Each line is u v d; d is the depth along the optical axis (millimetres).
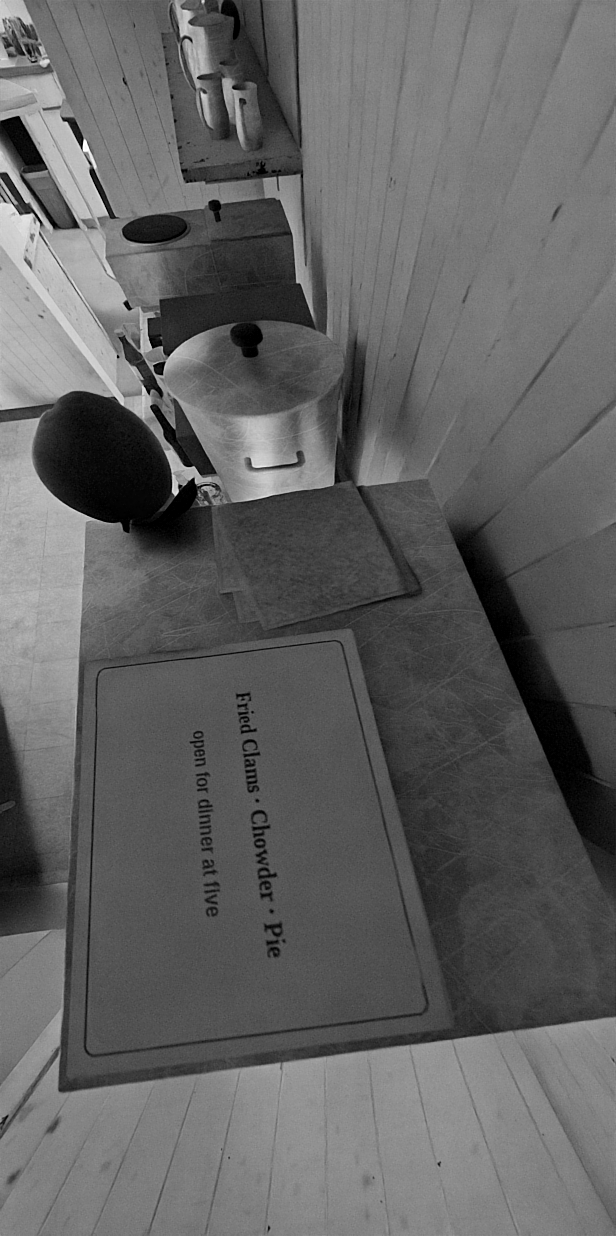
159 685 259
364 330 544
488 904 208
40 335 1784
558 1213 386
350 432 795
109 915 209
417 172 309
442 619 275
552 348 210
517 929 203
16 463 2147
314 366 374
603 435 190
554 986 193
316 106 537
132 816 228
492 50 206
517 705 249
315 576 278
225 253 665
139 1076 186
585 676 242
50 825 1408
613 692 221
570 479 218
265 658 264
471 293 273
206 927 205
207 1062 187
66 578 1831
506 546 300
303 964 197
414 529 307
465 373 304
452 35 234
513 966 197
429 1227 388
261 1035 187
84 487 240
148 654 269
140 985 196
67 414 227
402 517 312
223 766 237
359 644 270
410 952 197
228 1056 185
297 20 537
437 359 345
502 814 224
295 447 427
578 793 277
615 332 172
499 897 209
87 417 229
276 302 540
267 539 293
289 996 192
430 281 327
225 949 201
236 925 205
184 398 371
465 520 360
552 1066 446
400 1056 560
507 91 202
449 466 369
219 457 459
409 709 251
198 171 682
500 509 298
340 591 278
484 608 361
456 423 336
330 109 482
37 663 1664
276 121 743
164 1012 192
